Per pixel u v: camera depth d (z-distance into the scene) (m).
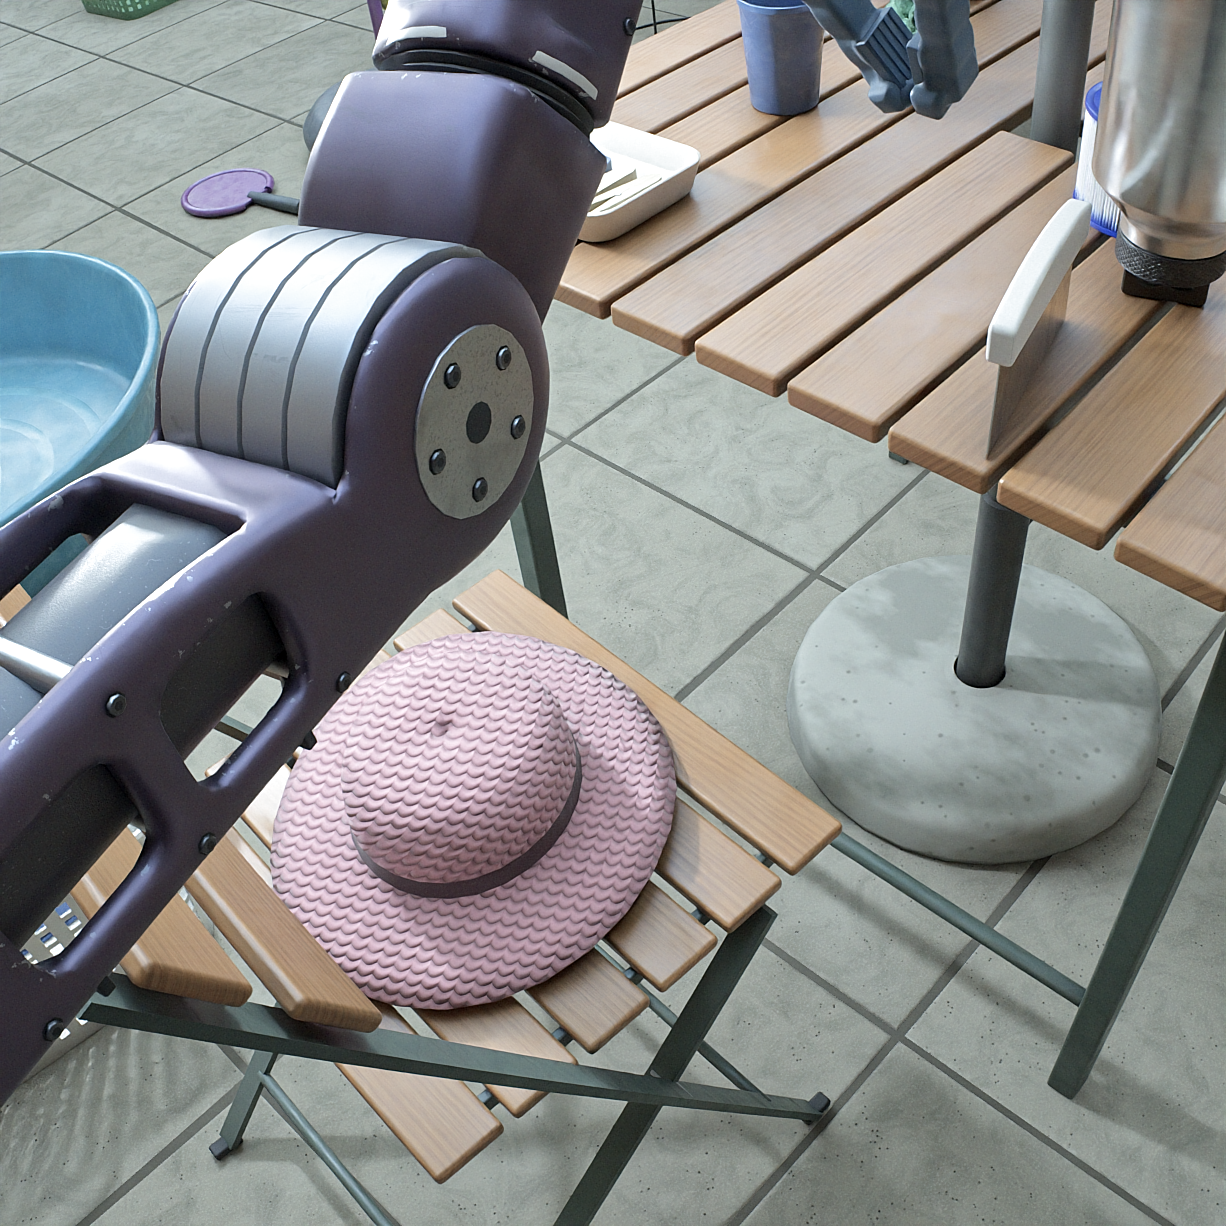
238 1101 1.186
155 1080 1.261
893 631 1.499
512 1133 1.195
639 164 0.955
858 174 0.928
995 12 1.130
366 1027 0.543
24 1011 0.265
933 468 0.714
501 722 0.824
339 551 0.324
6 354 2.220
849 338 0.784
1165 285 0.748
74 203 2.661
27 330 2.193
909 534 1.702
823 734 1.415
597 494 1.816
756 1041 1.238
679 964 0.801
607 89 0.380
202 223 2.517
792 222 0.887
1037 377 0.742
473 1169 1.173
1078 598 1.514
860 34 0.551
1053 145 0.953
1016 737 1.375
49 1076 1.270
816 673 1.474
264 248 0.347
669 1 3.106
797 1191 1.130
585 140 0.378
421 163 0.347
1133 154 0.686
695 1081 1.215
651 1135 1.181
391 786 0.797
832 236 0.872
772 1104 1.056
